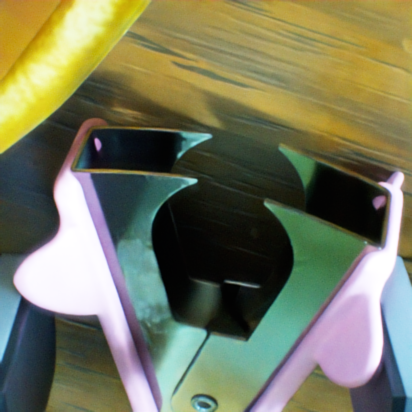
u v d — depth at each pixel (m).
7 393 0.123
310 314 0.141
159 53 0.146
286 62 0.144
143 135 0.137
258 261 0.165
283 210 0.127
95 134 0.139
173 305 0.162
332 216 0.141
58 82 0.106
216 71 0.146
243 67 0.145
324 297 0.138
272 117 0.149
